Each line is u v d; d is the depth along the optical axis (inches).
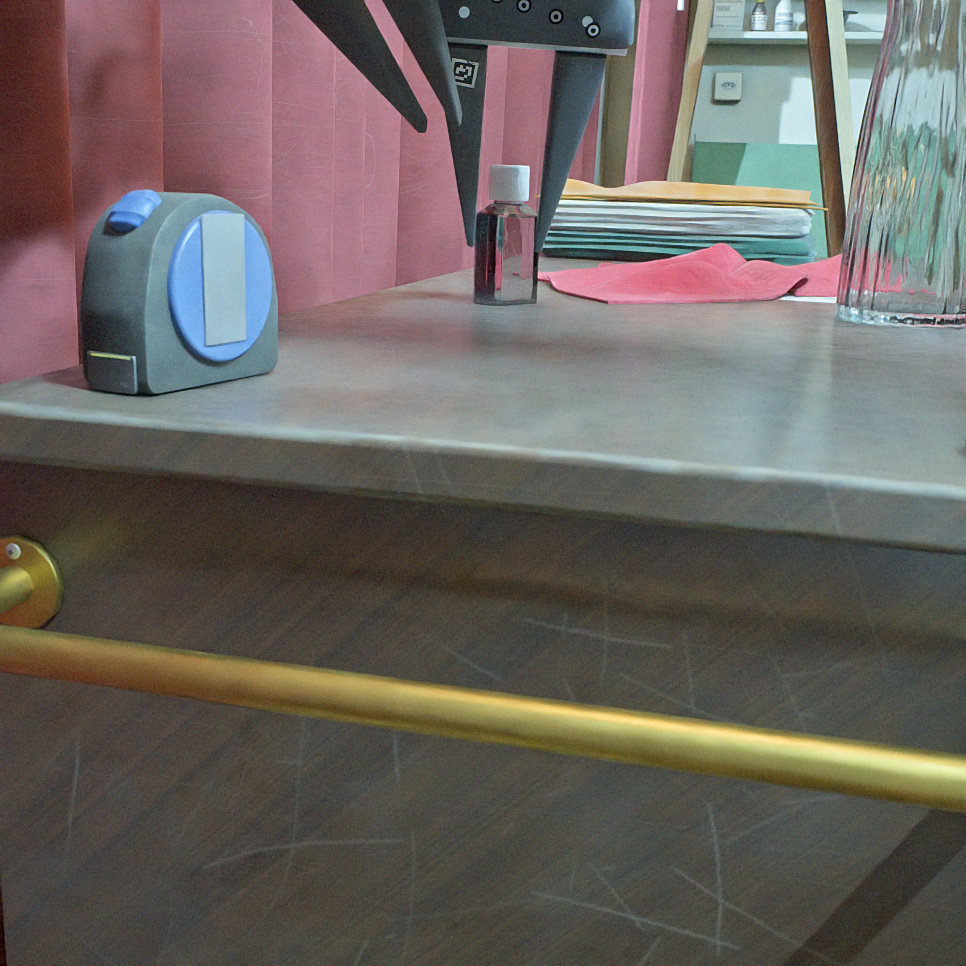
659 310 29.13
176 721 16.40
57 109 23.24
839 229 62.96
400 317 25.99
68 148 23.85
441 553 14.84
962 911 14.26
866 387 18.81
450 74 24.22
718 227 45.22
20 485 16.13
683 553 14.07
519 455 13.82
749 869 14.81
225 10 30.77
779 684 14.16
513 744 12.55
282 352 20.45
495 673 15.04
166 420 14.88
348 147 40.10
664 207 45.61
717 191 50.67
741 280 34.39
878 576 13.57
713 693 14.39
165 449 14.92
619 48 25.44
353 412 15.54
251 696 13.15
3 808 17.51
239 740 16.22
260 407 15.66
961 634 13.49
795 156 128.15
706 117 133.32
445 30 25.19
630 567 14.28
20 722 17.07
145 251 15.73
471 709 12.58
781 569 13.83
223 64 31.08
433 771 15.59
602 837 15.21
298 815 16.27
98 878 17.38
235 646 15.89
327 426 14.63
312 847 16.34
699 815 14.81
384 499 14.86
